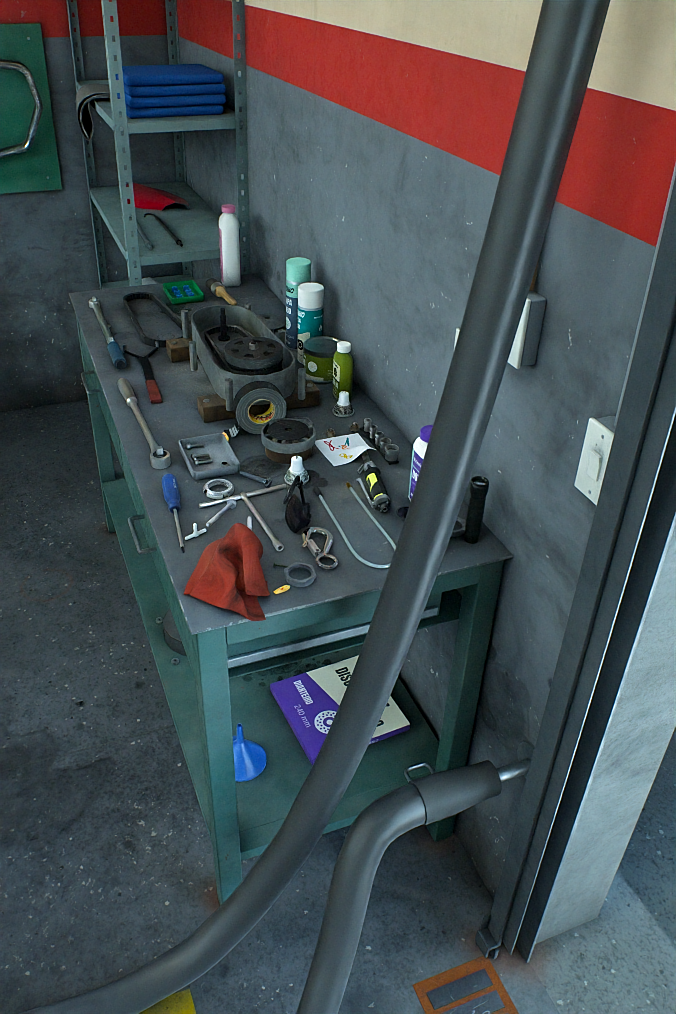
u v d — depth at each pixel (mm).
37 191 3276
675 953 1794
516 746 1653
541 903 1655
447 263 1550
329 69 1878
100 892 1873
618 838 1665
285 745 1970
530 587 1492
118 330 2311
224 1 2507
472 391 1127
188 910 1847
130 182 2490
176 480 1656
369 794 1864
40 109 2982
